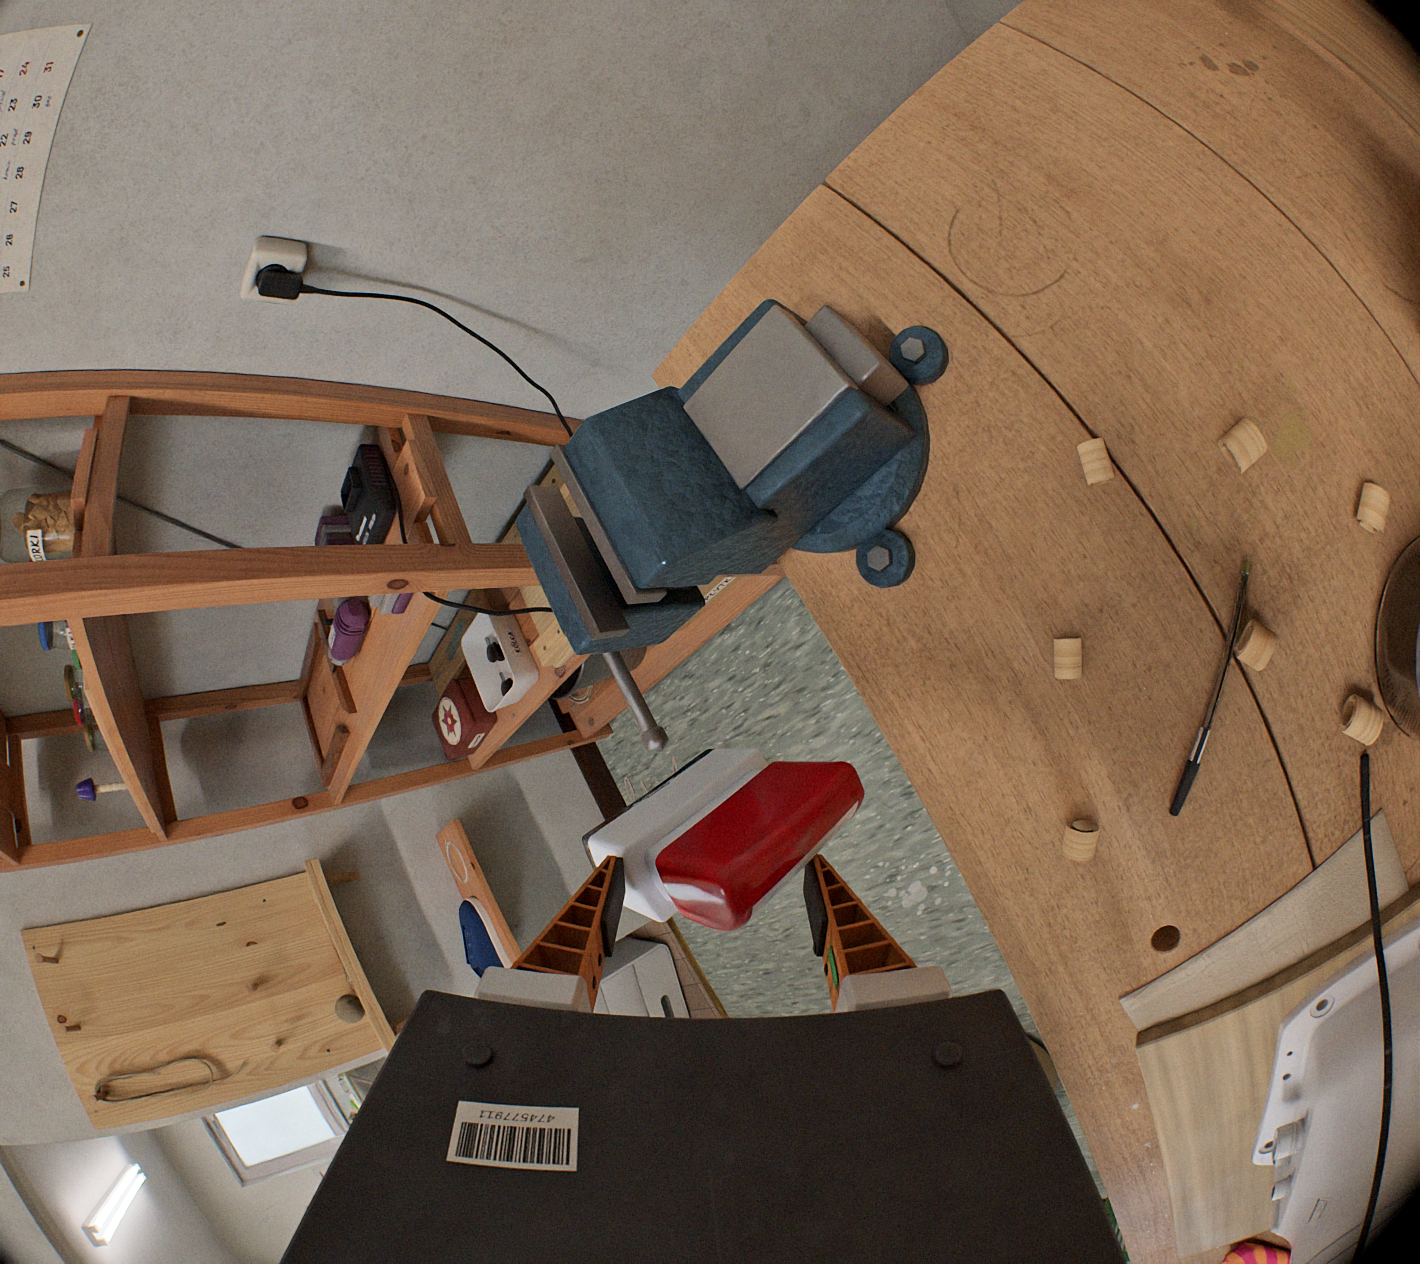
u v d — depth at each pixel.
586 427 0.286
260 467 0.687
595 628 0.287
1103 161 0.192
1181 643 0.213
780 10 0.415
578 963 0.131
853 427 0.239
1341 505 0.144
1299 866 0.158
